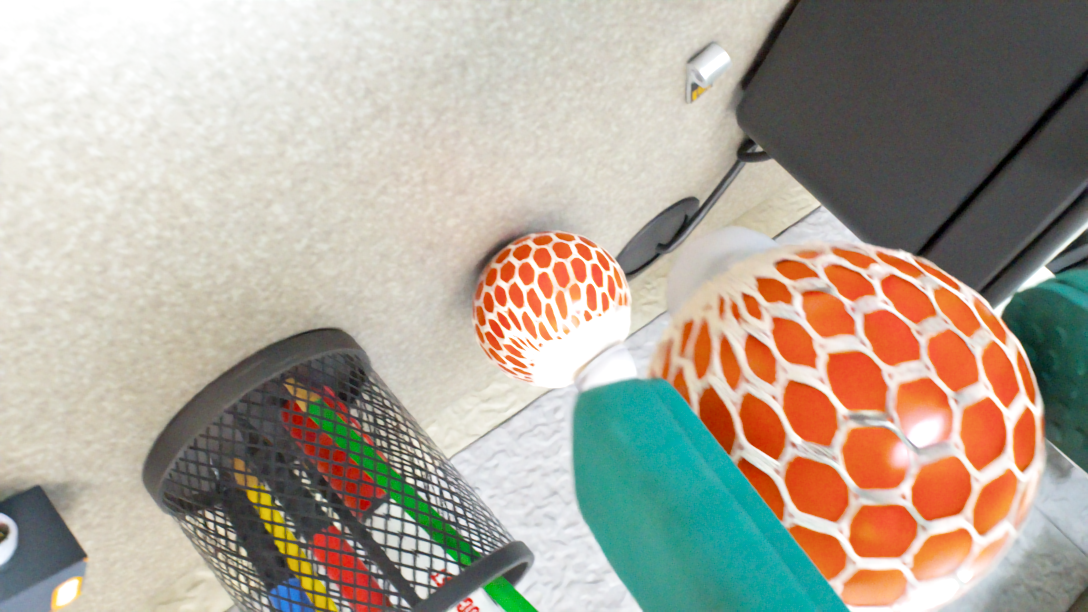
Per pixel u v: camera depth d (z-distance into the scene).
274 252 0.290
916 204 0.403
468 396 0.520
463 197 0.346
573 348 0.376
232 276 0.285
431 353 0.438
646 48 0.356
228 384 0.321
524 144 0.347
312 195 0.282
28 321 0.239
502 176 0.354
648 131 0.416
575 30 0.312
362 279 0.341
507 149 0.342
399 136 0.289
